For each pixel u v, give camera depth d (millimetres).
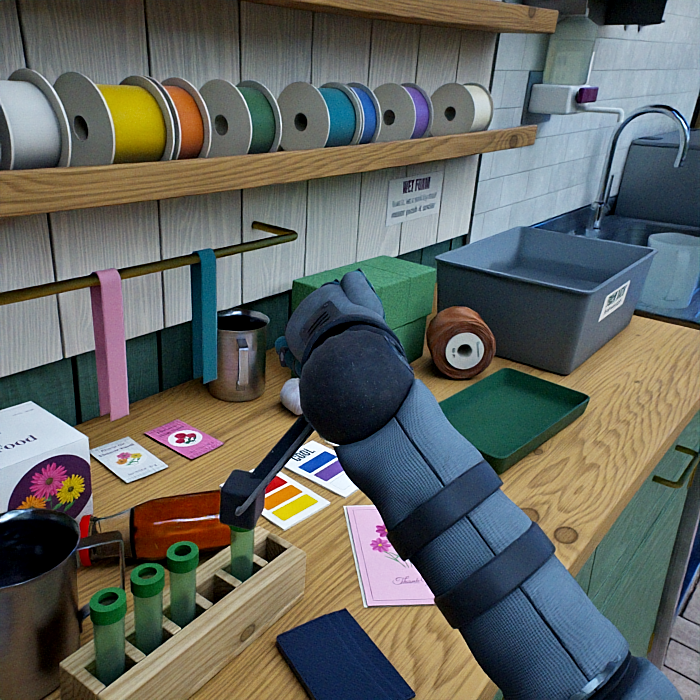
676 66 2573
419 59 1306
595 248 1441
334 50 1116
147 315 957
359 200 1279
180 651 539
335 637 615
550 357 1175
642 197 2451
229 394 1010
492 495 345
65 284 747
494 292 1194
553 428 962
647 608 1454
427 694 580
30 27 748
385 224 1363
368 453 355
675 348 1329
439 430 351
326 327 427
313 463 872
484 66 1502
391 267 1143
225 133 899
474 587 327
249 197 1050
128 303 927
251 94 881
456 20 1146
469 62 1450
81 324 880
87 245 858
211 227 1006
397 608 661
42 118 668
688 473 1157
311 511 782
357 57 1164
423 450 344
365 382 353
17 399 867
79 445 712
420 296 1138
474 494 337
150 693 524
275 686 577
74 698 525
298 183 1129
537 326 1169
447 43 1366
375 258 1188
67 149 684
